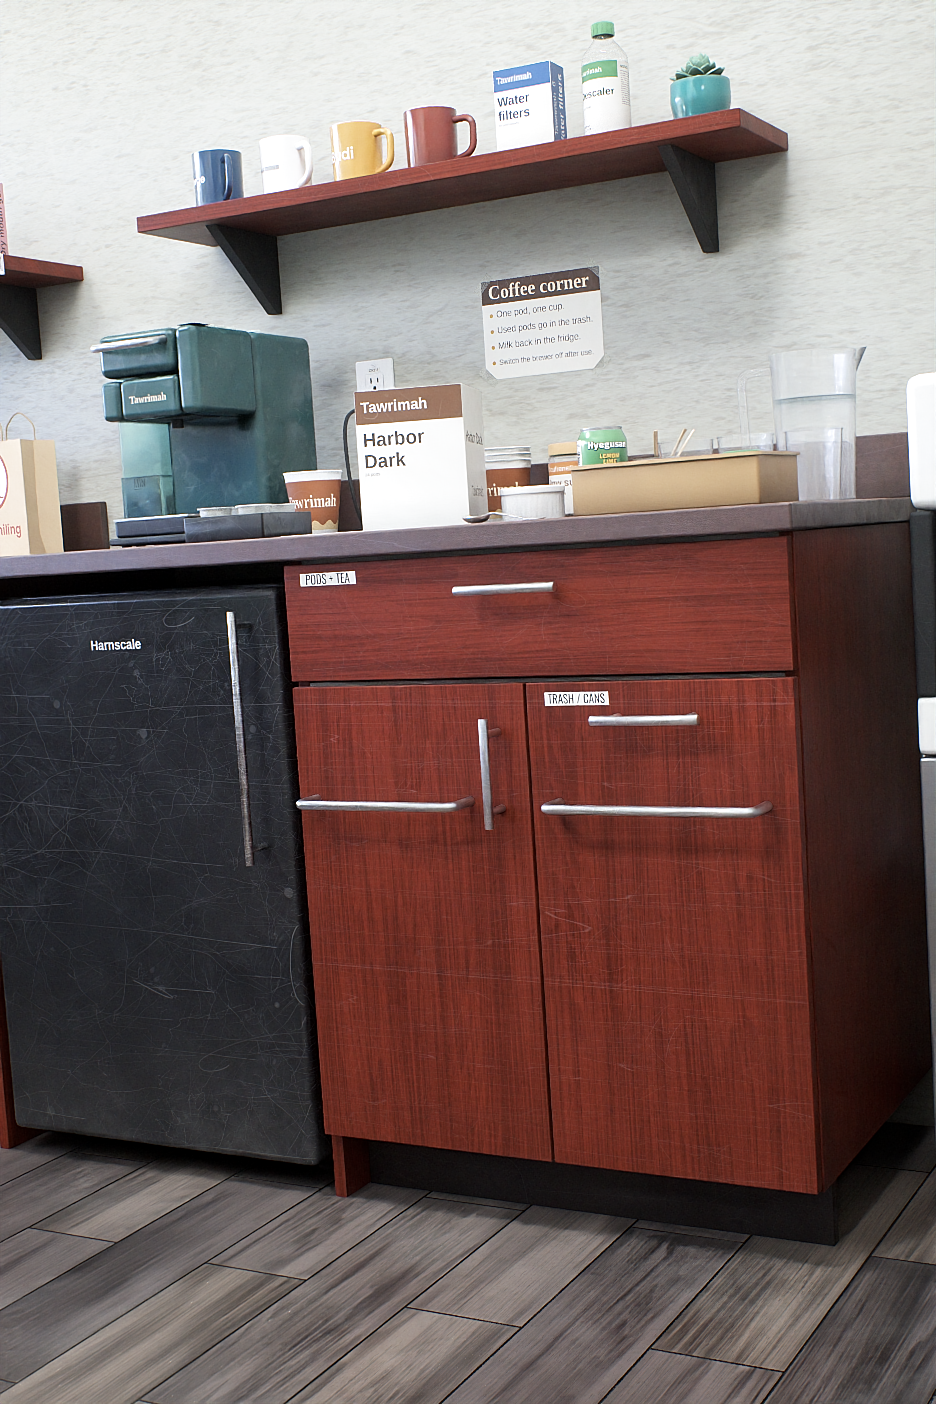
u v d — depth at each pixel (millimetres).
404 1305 2075
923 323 2444
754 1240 2197
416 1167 2442
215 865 2462
